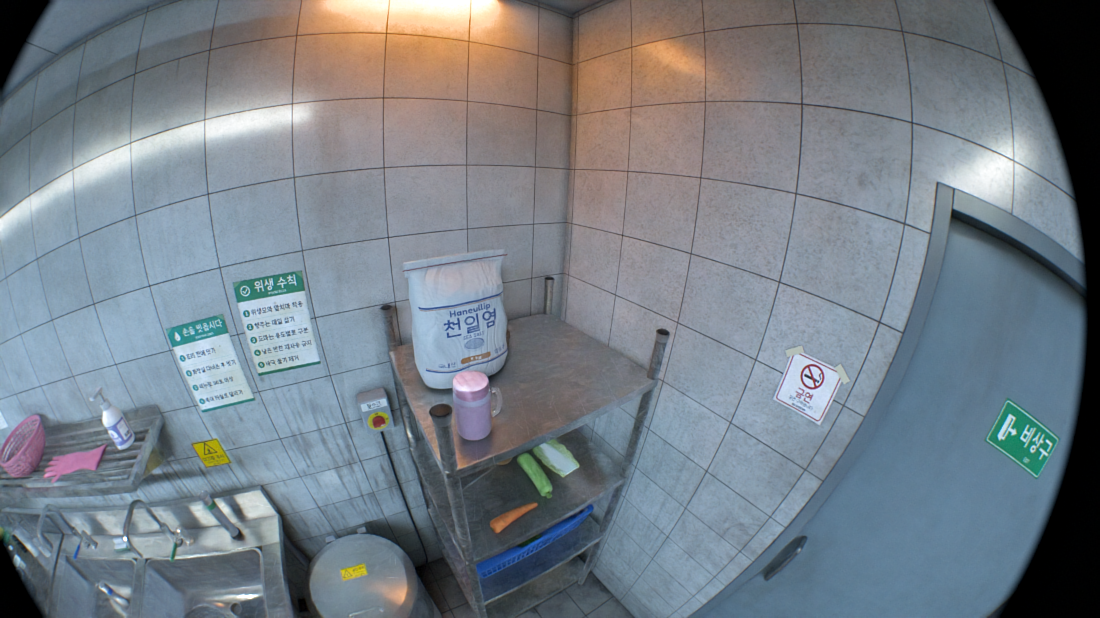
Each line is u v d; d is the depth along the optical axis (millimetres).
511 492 967
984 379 185
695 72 613
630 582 1209
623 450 1150
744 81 519
